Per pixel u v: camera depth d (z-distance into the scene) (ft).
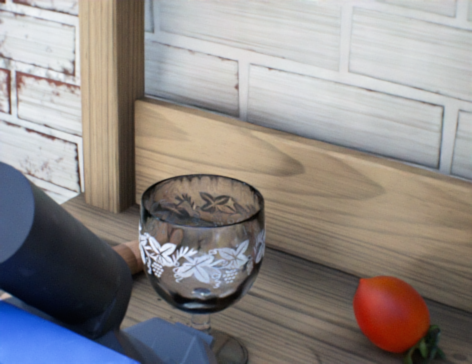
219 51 3.202
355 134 3.008
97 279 1.062
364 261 2.905
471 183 2.665
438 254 2.750
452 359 2.549
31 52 3.697
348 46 2.925
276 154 2.950
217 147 3.069
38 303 1.020
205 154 3.107
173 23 3.262
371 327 2.473
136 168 3.300
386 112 2.918
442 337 2.647
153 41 3.342
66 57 3.601
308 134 3.106
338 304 2.799
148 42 3.350
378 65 2.879
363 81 2.939
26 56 3.720
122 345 1.131
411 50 2.801
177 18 3.245
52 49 3.627
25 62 3.735
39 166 3.889
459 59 2.725
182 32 3.255
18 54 3.741
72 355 0.877
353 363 2.525
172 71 3.332
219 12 3.142
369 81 2.927
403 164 2.773
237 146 3.023
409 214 2.759
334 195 2.883
